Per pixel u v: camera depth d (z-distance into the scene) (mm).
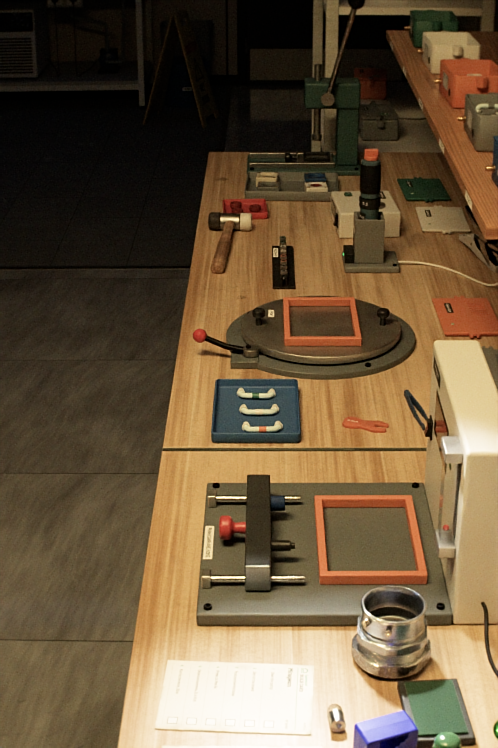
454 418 1316
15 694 2593
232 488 1556
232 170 2889
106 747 2449
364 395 1827
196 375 1889
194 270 2295
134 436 3633
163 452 1673
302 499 1532
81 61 7774
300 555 1421
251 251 2387
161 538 1482
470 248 2380
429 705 1191
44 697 2585
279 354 1904
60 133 6809
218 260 2282
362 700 1217
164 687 1233
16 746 2448
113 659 2703
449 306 2113
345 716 1196
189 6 7681
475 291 2201
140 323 4390
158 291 4666
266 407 1786
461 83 2143
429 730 1158
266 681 1241
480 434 1269
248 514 1436
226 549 1432
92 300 4587
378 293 2191
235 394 1824
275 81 7888
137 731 1176
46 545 3111
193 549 1461
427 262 2333
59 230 5310
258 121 7026
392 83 3841
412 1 3025
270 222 2545
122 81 7230
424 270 2295
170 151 6451
